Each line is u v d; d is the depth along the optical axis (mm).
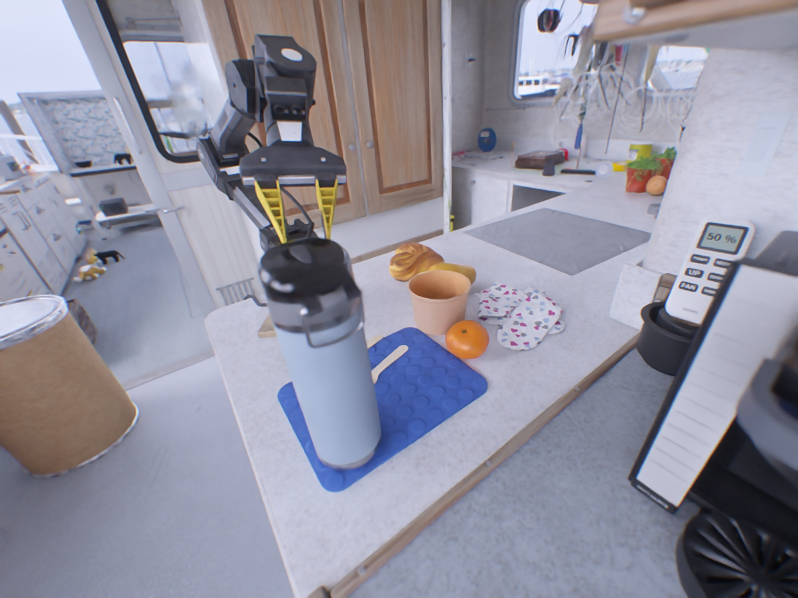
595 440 399
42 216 3110
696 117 436
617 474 362
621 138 1892
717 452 341
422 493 358
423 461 390
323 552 316
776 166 392
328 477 376
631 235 939
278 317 274
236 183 674
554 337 572
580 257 836
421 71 1558
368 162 1569
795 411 178
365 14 1333
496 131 2544
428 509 339
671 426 294
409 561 306
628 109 1818
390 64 1461
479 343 515
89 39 1271
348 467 370
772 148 389
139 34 1364
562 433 410
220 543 1149
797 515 301
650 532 313
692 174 456
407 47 1477
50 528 1228
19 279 2277
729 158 422
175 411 1682
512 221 1106
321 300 251
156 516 1241
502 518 332
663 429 302
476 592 283
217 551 1129
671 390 289
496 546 312
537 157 1803
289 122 397
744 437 312
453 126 2455
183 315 2499
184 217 1666
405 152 1668
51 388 1291
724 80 402
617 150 1915
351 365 309
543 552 305
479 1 2204
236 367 556
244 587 1038
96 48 1289
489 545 313
